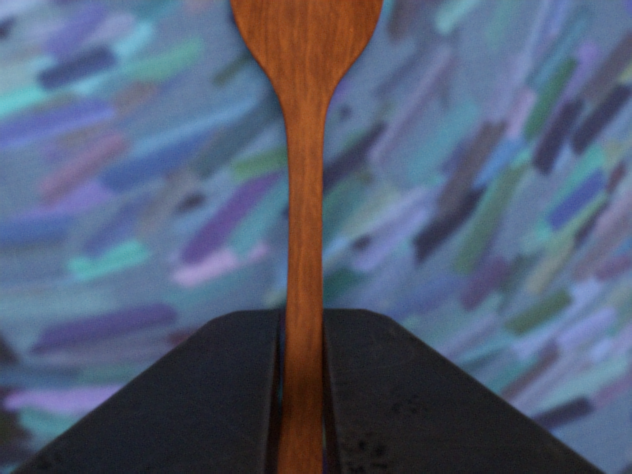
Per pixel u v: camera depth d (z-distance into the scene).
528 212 0.138
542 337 0.139
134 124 0.123
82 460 0.067
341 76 0.122
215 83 0.126
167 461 0.067
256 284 0.128
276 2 0.124
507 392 0.138
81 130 0.122
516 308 0.138
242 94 0.127
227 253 0.127
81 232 0.122
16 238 0.120
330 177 0.130
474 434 0.072
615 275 0.142
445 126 0.134
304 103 0.118
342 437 0.071
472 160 0.135
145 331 0.125
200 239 0.126
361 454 0.068
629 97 0.141
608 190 0.141
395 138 0.132
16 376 0.121
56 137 0.121
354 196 0.131
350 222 0.131
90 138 0.122
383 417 0.076
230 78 0.126
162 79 0.124
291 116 0.116
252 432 0.072
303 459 0.111
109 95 0.122
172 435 0.072
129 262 0.124
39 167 0.121
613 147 0.141
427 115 0.133
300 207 0.112
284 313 0.129
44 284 0.121
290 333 0.109
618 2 0.140
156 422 0.075
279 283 0.129
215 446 0.070
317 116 0.117
